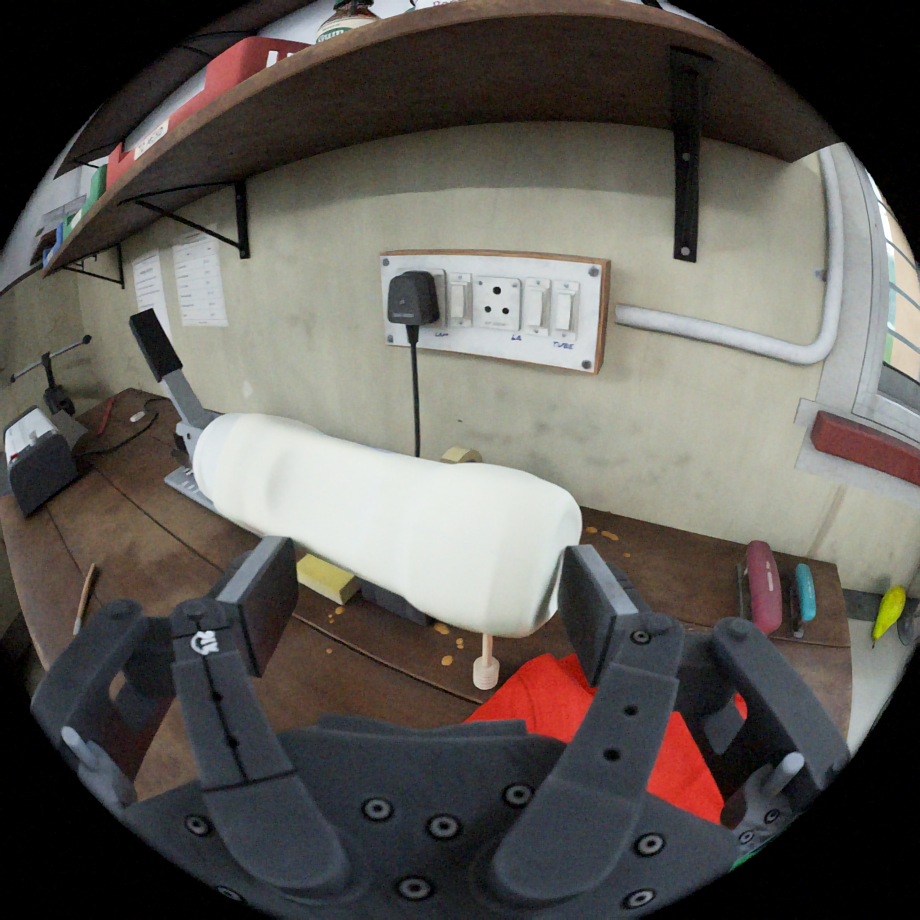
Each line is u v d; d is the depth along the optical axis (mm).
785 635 315
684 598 385
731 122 196
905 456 258
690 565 424
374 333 555
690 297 362
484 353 449
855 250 231
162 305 770
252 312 643
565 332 396
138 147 254
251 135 286
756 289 322
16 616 836
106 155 617
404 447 626
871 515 333
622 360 428
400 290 414
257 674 83
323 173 465
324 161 455
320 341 604
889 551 325
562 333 398
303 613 387
